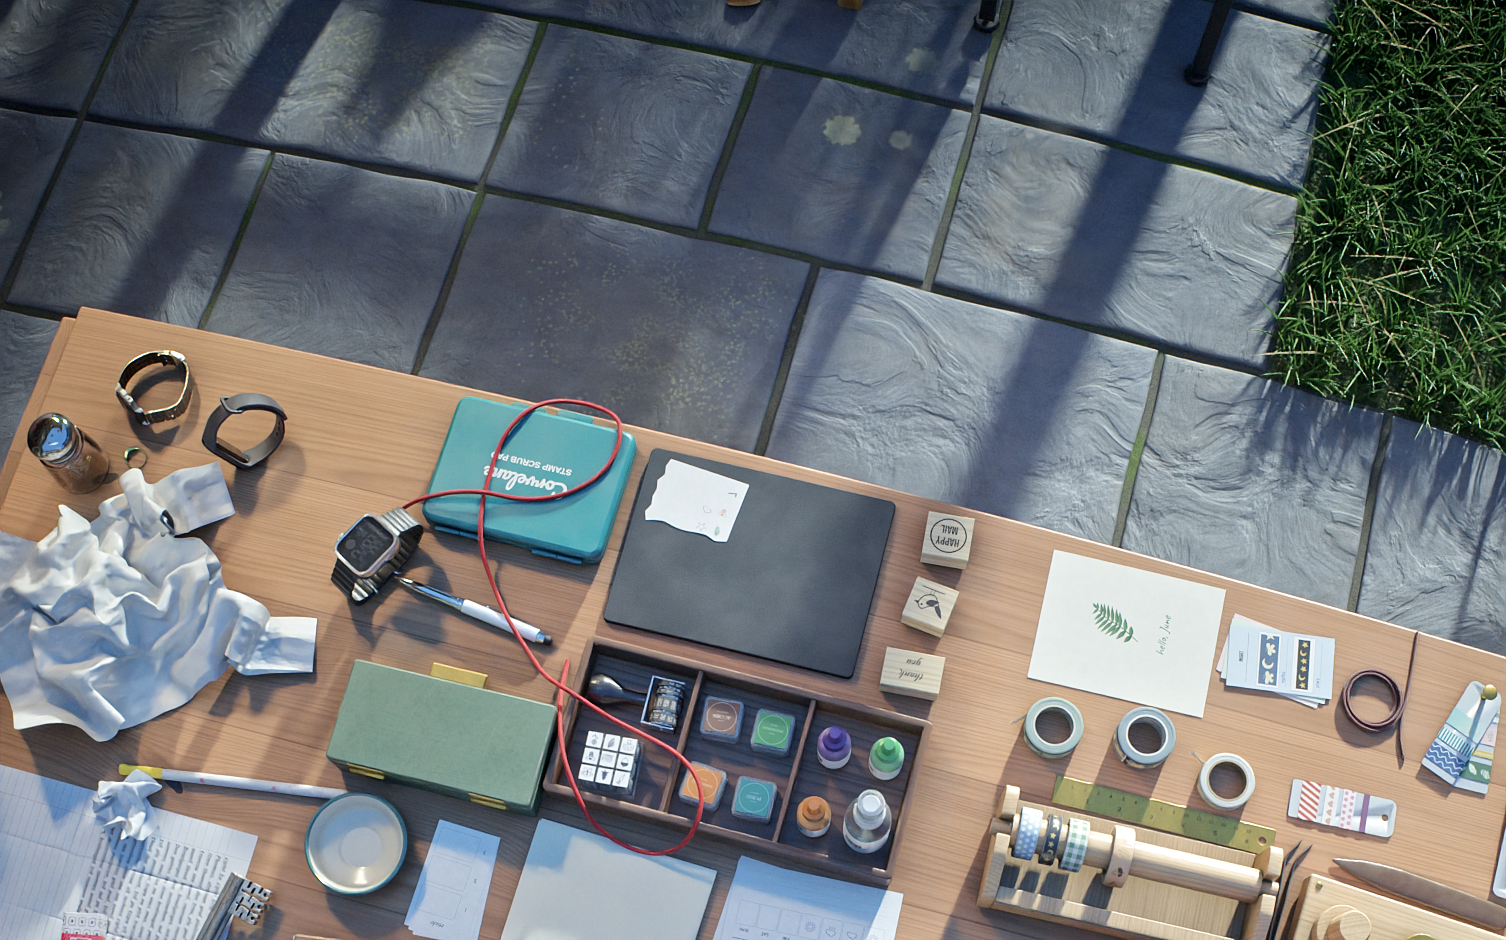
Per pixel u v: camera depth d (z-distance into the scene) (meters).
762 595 1.333
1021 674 1.329
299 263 2.186
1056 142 2.217
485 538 1.340
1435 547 2.126
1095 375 2.160
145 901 1.298
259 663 1.321
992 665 1.330
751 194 2.201
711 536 1.340
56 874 1.301
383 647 1.332
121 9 2.257
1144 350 2.167
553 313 2.173
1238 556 2.122
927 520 1.331
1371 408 2.161
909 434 2.146
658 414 2.150
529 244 2.190
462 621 1.335
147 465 1.357
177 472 1.322
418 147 2.214
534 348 2.165
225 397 1.305
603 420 1.363
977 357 2.163
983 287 2.180
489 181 2.206
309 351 2.165
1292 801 1.312
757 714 1.317
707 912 1.298
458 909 1.297
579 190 2.202
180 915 1.297
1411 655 1.333
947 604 1.313
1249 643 1.333
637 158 2.210
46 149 2.219
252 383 1.369
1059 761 1.318
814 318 2.171
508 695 1.282
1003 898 1.257
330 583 1.340
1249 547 2.124
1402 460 2.144
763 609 1.331
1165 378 2.161
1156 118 2.225
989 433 2.147
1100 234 2.194
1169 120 2.224
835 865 1.273
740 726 1.306
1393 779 1.317
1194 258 2.189
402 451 1.358
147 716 1.321
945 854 1.306
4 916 1.296
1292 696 1.327
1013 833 1.257
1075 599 1.339
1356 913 1.230
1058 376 2.159
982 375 2.159
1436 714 1.325
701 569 1.336
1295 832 1.310
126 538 1.324
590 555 1.322
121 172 2.211
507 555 1.344
